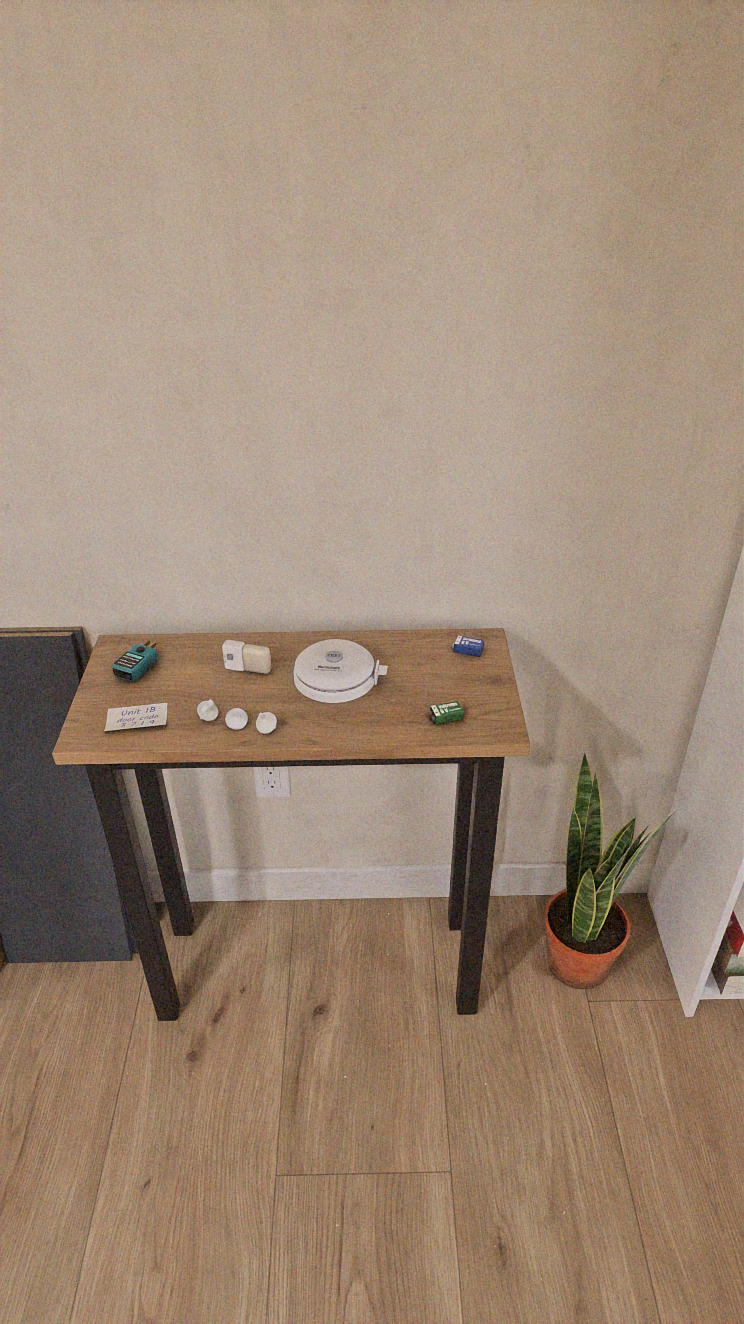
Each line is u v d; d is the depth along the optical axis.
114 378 1.308
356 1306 1.404
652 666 1.651
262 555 1.494
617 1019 1.786
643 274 1.234
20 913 1.833
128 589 1.530
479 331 1.277
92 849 1.760
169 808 1.752
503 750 1.316
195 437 1.366
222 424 1.354
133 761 1.316
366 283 1.234
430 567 1.513
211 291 1.237
